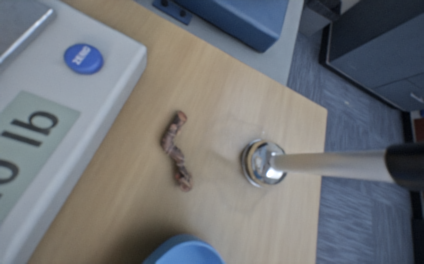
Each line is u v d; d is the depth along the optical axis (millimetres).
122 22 204
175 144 189
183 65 217
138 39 205
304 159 152
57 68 130
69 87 130
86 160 140
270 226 203
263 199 209
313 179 242
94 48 136
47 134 118
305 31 1747
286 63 458
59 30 137
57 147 118
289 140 245
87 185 154
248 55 418
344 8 1728
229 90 232
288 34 491
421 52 1297
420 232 1533
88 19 147
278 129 243
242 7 353
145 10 219
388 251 1429
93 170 158
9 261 100
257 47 408
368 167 108
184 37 228
